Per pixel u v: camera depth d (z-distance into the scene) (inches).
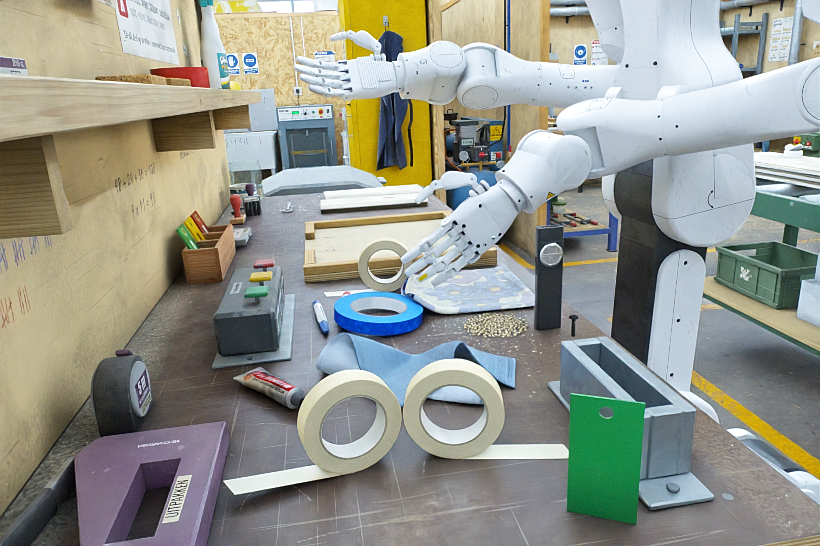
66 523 18.50
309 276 40.95
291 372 27.82
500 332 30.81
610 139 32.43
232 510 18.70
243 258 48.05
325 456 19.61
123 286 32.36
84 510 17.44
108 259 30.50
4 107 11.51
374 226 54.87
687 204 35.19
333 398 19.18
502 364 26.71
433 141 160.67
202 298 38.85
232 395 25.95
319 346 30.53
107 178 31.48
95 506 17.59
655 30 34.26
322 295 38.24
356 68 41.61
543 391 24.94
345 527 17.71
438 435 20.77
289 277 42.39
